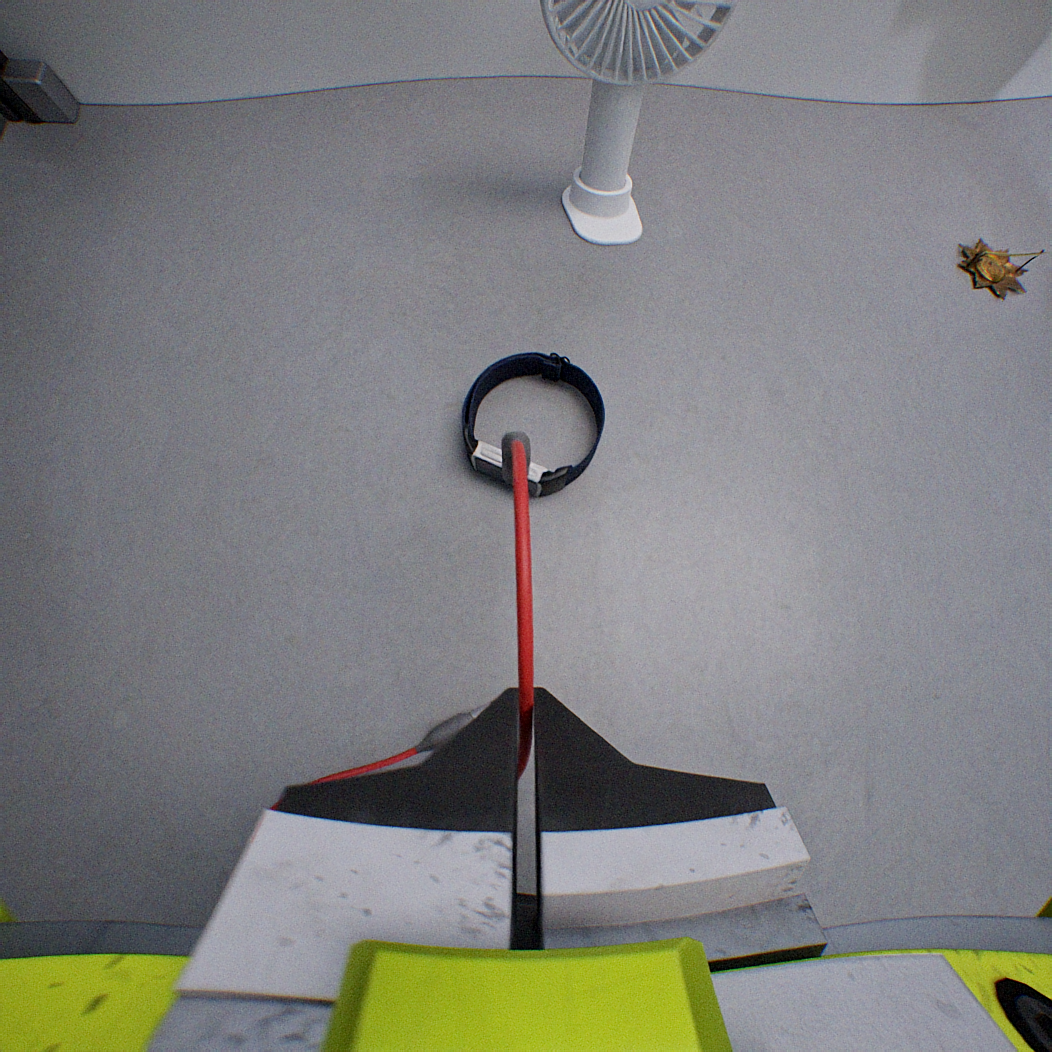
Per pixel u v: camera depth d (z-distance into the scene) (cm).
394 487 27.7
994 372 31.5
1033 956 5.1
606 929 5.9
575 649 25.8
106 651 24.9
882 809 23.4
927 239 35.1
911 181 37.1
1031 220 36.2
